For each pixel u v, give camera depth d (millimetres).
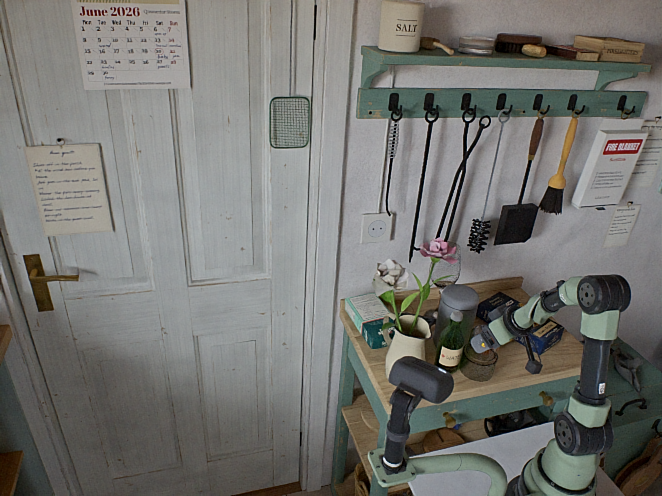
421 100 1159
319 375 1499
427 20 1089
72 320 1230
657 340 1975
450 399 1146
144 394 1408
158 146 1089
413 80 1148
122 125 1057
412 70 1136
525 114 1259
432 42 1055
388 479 715
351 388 1505
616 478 1596
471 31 1129
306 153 1196
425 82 1159
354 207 1268
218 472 1650
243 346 1426
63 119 1009
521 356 1266
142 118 1051
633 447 1557
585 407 827
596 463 867
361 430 1454
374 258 1364
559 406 1362
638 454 1594
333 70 1072
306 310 1409
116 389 1372
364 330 1242
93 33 943
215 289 1306
